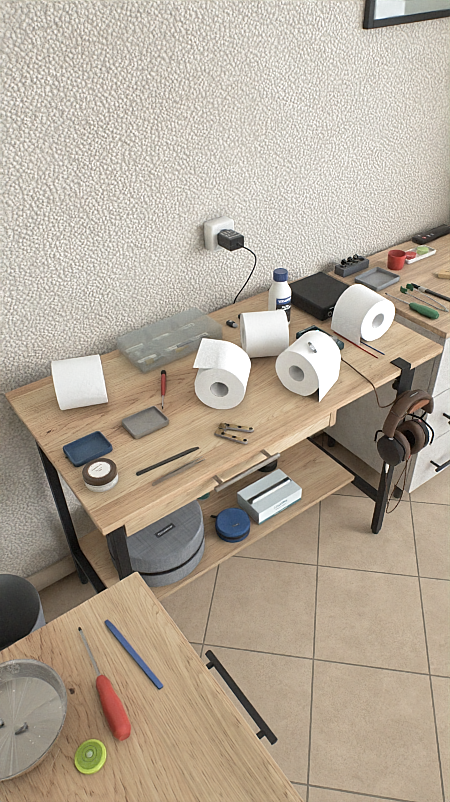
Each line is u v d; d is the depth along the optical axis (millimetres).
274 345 1383
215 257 1568
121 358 1457
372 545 1895
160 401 1319
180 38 1220
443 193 2022
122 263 1408
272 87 1409
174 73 1250
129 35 1158
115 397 1336
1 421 1429
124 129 1247
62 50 1101
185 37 1225
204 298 1617
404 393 1427
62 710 779
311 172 1618
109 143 1243
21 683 809
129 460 1175
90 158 1235
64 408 1274
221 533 1689
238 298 1694
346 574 1814
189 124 1330
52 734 756
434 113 1793
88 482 1099
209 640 1660
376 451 1973
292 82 1436
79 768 731
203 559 1658
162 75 1237
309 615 1710
